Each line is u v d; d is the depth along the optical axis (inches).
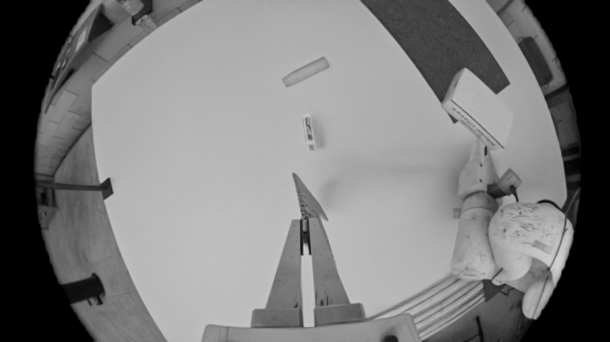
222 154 23.89
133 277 23.51
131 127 24.94
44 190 55.29
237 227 23.25
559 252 5.04
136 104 25.15
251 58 24.55
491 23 23.40
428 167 22.63
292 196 23.18
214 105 24.37
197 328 22.60
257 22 24.93
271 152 23.62
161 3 38.57
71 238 57.61
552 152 21.42
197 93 24.62
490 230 9.81
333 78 23.85
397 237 22.30
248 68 24.47
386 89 23.46
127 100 25.33
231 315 22.56
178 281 23.16
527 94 22.35
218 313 22.65
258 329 3.17
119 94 25.55
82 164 59.00
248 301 22.60
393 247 22.25
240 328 3.17
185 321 22.74
